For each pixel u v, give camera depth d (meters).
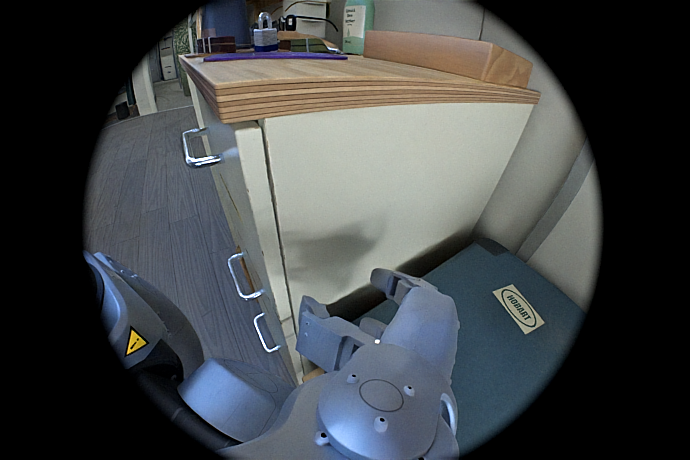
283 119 0.136
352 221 0.237
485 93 0.230
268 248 0.194
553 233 0.392
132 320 0.127
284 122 0.137
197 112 0.674
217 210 1.409
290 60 0.229
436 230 0.389
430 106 0.201
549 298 0.323
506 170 0.436
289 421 0.056
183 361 0.358
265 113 0.123
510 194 0.444
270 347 0.818
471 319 0.295
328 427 0.053
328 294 0.301
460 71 0.263
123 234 1.183
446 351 0.105
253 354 0.792
